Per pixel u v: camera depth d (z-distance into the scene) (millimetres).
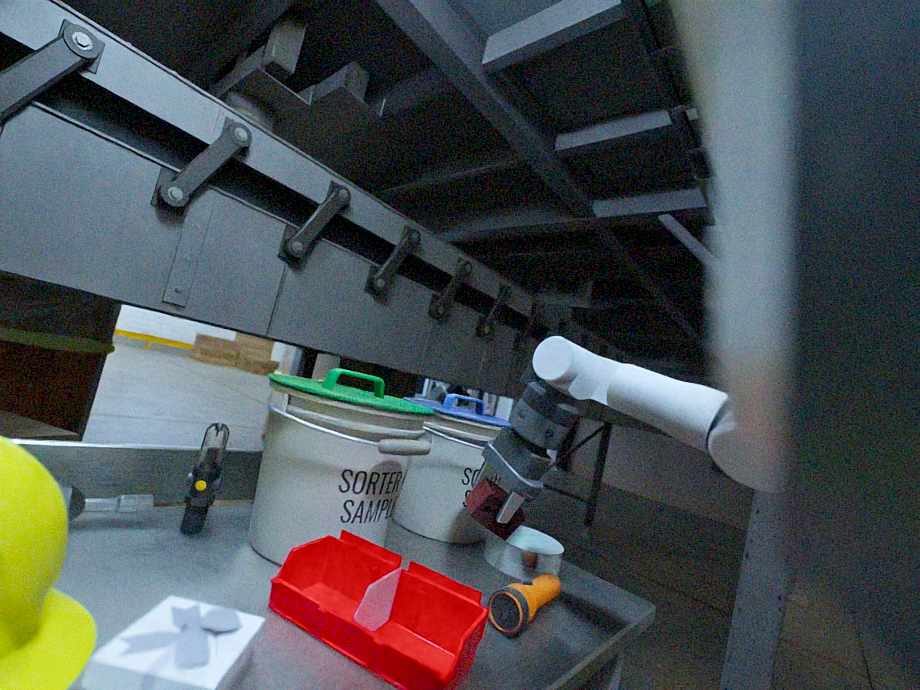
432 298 2241
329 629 428
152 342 15623
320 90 1959
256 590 491
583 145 2013
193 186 1351
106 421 4352
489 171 2441
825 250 53
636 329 5303
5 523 286
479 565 713
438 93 1889
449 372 2419
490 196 3002
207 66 2083
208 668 311
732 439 411
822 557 56
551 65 1743
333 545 539
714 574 3990
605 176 2434
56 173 1154
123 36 2195
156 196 1317
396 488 625
